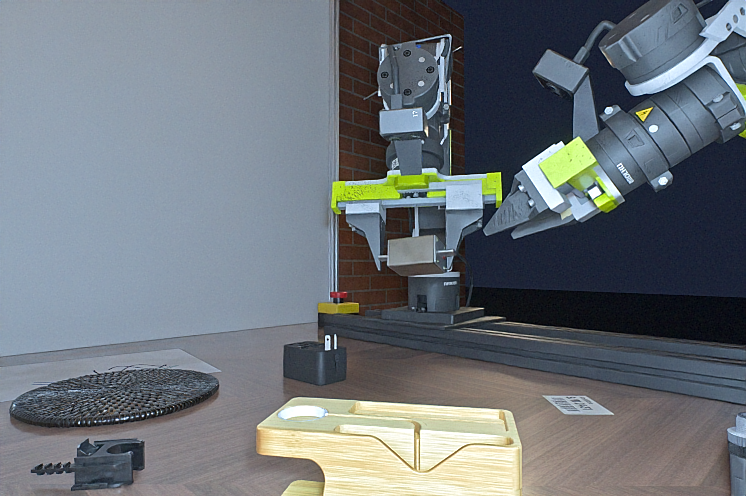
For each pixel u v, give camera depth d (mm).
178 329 929
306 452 240
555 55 405
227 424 426
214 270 984
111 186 850
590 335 705
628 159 370
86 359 713
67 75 806
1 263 738
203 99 976
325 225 1196
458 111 2526
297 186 1137
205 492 300
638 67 349
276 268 1091
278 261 1095
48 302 780
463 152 2553
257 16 1070
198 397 485
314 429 244
